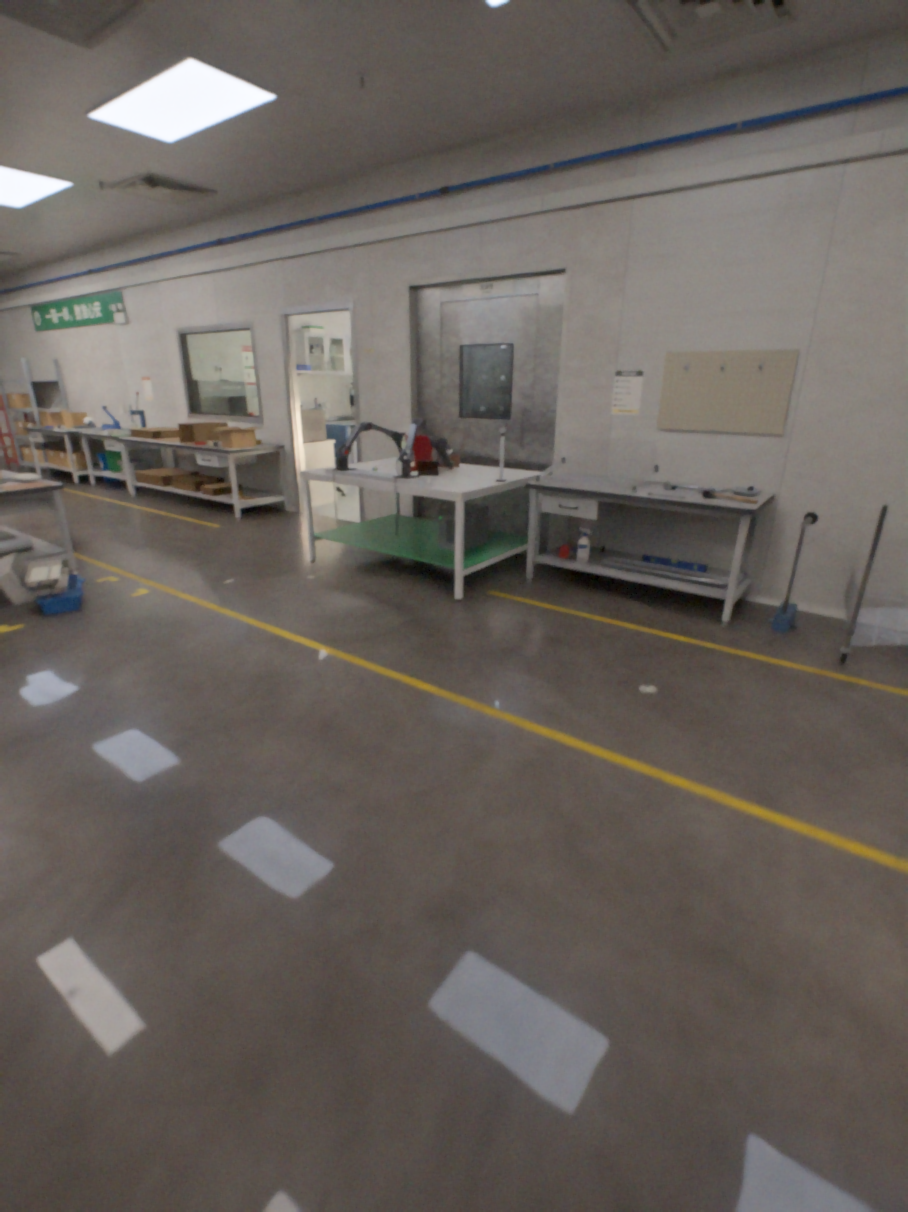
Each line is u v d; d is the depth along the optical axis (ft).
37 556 14.398
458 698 9.212
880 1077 4.174
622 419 14.086
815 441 11.895
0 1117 3.922
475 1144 3.807
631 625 12.002
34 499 14.275
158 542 18.016
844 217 10.630
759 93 10.829
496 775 7.415
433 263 15.889
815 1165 3.698
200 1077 4.168
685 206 12.054
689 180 11.745
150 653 10.684
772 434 12.313
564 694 9.345
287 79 11.198
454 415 17.302
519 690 9.461
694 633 11.634
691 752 7.888
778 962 5.019
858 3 8.798
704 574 12.843
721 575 13.142
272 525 20.179
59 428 28.389
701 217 11.944
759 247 11.515
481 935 5.265
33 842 6.292
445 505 18.470
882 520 9.390
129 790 7.107
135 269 24.123
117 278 25.092
